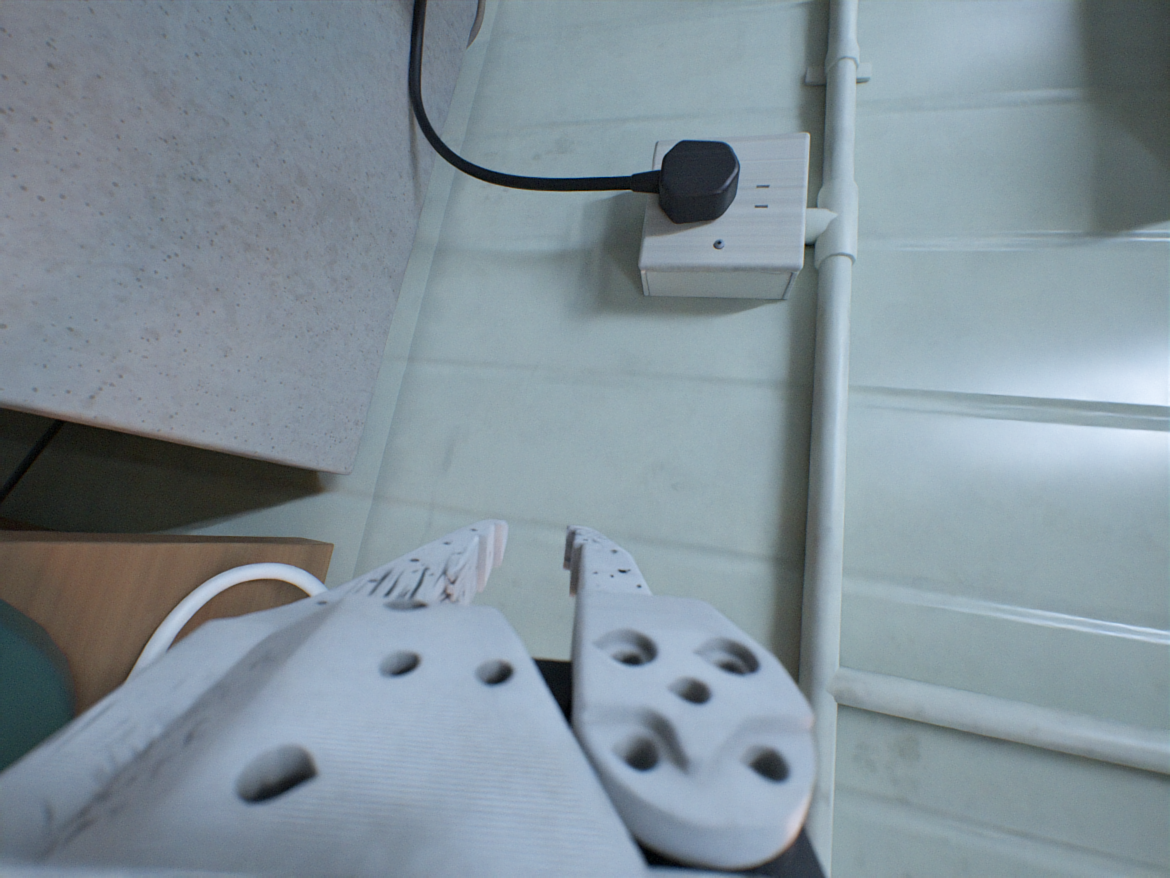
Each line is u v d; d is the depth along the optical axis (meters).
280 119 0.201
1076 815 0.180
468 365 0.294
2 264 0.126
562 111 0.328
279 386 0.215
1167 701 0.182
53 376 0.138
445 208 0.330
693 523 0.240
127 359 0.156
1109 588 0.195
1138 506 0.200
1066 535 0.203
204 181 0.174
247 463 0.313
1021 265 0.235
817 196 0.269
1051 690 0.191
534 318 0.291
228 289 0.187
